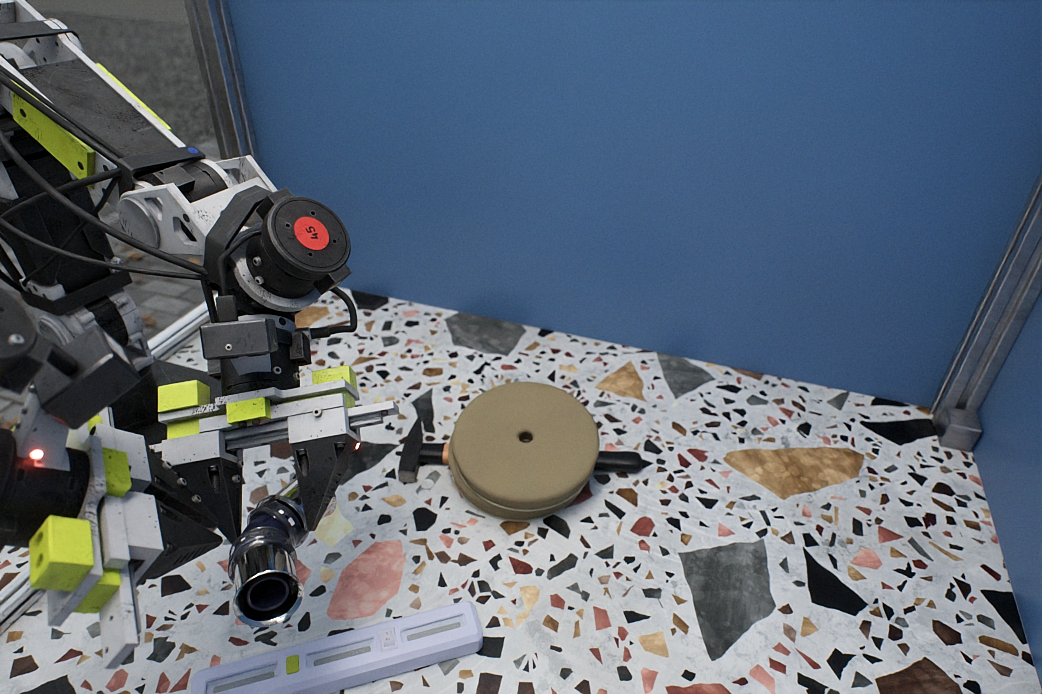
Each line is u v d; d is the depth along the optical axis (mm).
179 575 670
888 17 695
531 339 1026
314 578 671
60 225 653
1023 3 654
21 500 350
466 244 1012
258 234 476
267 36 935
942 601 664
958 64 697
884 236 811
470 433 752
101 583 351
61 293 664
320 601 650
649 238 911
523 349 1004
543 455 733
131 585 372
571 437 749
